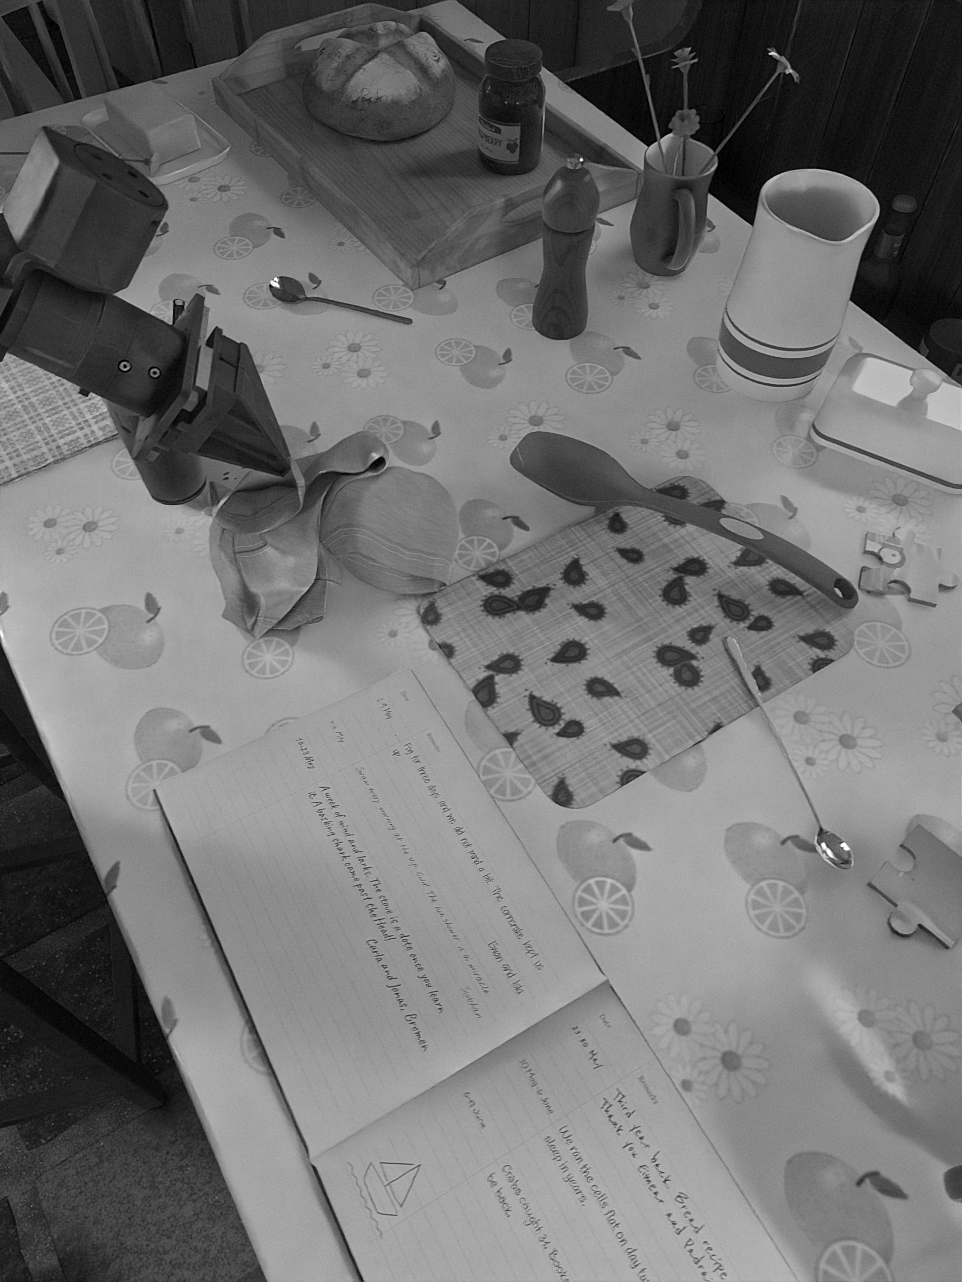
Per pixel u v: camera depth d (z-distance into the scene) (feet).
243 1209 1.762
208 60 7.519
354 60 3.668
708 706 2.352
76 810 2.195
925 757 2.288
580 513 2.706
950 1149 1.824
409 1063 1.876
